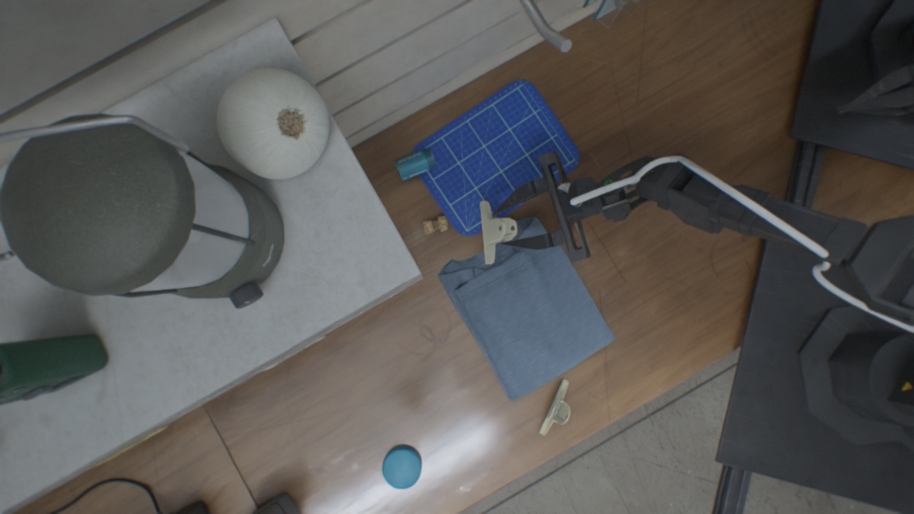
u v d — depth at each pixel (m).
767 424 0.793
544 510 1.695
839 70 0.830
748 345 0.801
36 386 0.378
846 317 0.795
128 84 0.442
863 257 0.505
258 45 0.459
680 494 1.698
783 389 0.797
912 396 0.684
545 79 0.867
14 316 0.443
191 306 0.443
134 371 0.440
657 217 0.851
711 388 1.720
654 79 0.867
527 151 0.856
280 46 0.459
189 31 0.423
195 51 0.448
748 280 0.845
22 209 0.265
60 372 0.385
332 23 0.516
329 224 0.448
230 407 0.831
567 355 0.820
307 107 0.389
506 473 0.824
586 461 1.705
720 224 0.638
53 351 0.385
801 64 0.868
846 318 0.795
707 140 0.860
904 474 0.788
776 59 0.869
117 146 0.270
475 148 0.857
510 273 0.836
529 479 1.701
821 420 0.790
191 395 0.438
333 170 0.451
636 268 0.846
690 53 0.870
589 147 0.859
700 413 1.715
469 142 0.857
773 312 0.805
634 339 0.838
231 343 0.441
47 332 0.442
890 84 0.643
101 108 0.452
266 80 0.380
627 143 0.860
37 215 0.262
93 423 0.437
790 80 0.867
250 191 0.396
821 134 0.823
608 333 0.825
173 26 0.413
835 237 0.526
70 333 0.442
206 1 0.403
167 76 0.457
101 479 0.824
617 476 1.702
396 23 0.578
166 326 0.442
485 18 0.682
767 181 0.855
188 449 0.827
